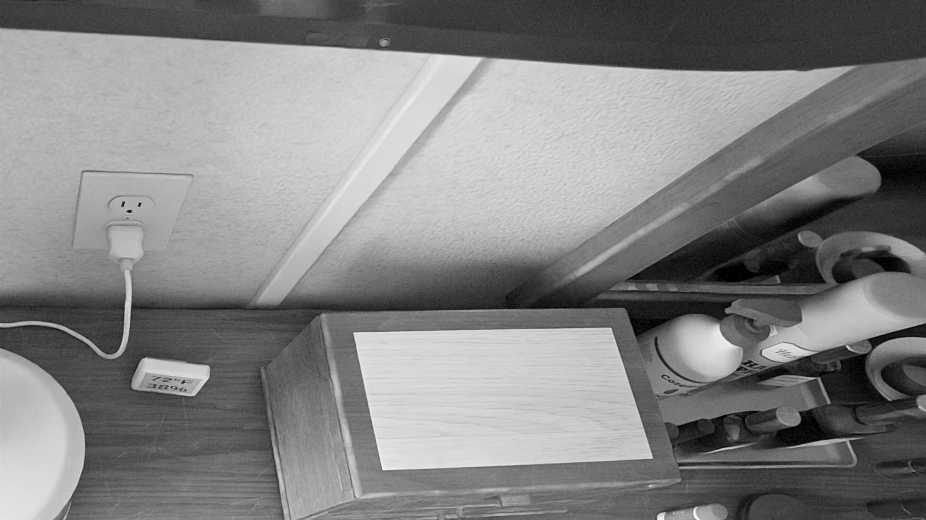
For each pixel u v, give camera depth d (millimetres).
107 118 526
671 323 710
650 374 728
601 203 660
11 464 473
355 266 765
